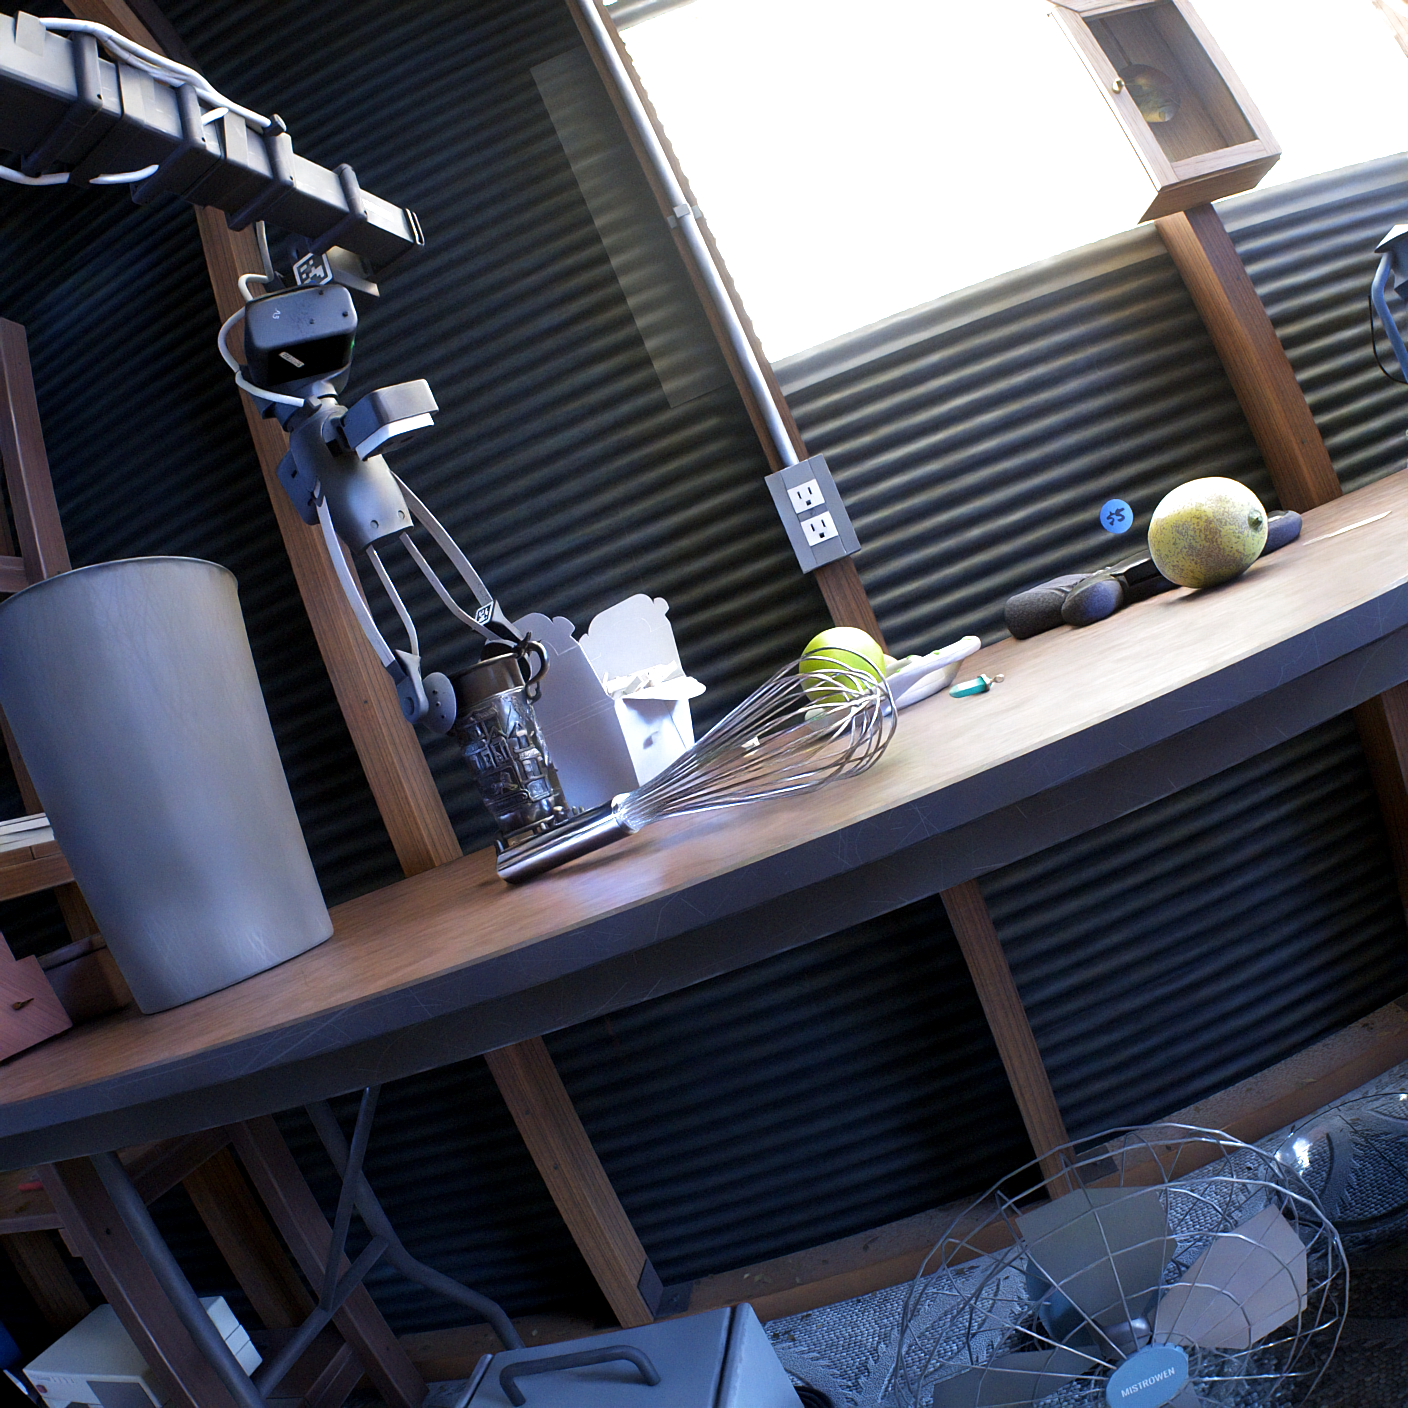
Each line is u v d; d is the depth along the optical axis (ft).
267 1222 4.295
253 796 2.103
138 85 1.229
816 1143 3.990
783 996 3.974
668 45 3.919
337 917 2.972
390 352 4.068
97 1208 2.661
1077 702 1.229
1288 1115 3.472
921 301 3.849
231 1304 4.372
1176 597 2.147
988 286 3.798
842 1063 3.973
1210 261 3.412
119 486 4.253
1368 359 3.627
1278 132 3.625
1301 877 3.731
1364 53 3.539
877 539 3.900
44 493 3.814
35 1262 4.282
